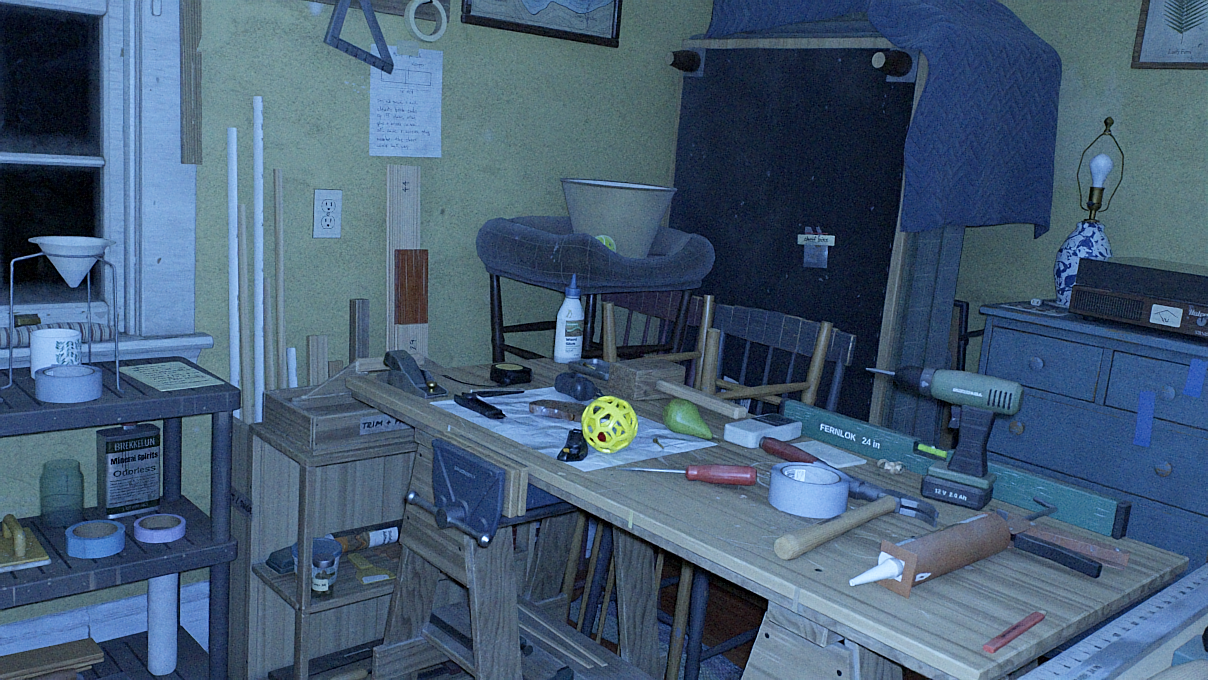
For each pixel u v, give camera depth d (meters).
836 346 2.486
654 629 2.108
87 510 2.208
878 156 2.586
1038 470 2.666
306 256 2.478
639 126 3.097
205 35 2.223
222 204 2.320
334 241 2.518
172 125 2.196
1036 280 3.145
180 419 2.277
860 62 2.607
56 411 1.835
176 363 2.206
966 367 3.333
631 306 3.001
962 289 3.326
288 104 2.374
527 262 2.475
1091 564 1.287
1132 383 2.481
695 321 2.811
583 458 1.603
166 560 2.023
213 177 2.295
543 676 1.967
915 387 1.575
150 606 2.160
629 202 2.607
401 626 2.065
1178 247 2.845
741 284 2.939
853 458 1.727
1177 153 2.832
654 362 2.070
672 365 2.057
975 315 3.299
